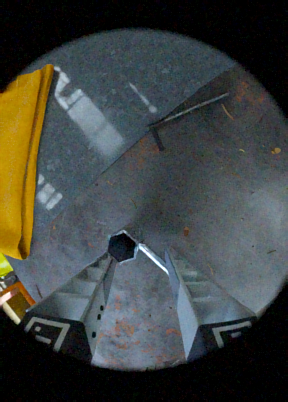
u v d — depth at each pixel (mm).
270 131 143
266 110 143
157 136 160
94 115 176
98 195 181
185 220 163
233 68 147
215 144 155
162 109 162
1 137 192
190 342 57
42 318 53
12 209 181
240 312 58
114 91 171
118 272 179
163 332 171
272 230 146
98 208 181
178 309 83
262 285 149
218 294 74
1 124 194
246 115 148
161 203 168
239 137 150
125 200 175
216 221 158
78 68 179
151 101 164
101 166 177
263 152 146
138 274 175
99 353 189
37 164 193
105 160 175
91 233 184
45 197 192
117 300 180
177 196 164
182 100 158
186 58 155
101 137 176
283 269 144
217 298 66
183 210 164
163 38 158
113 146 173
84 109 179
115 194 177
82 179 181
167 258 122
